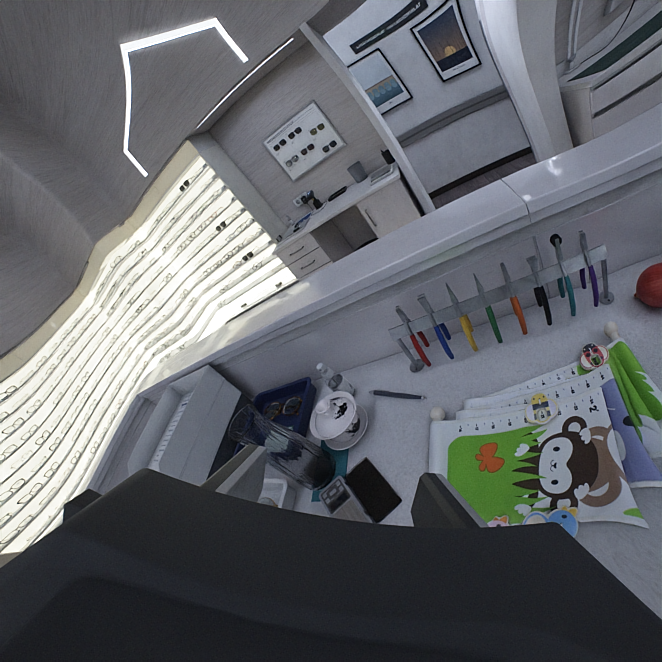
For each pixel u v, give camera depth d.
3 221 2.018
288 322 0.619
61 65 1.534
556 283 0.467
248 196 2.343
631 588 0.200
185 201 2.456
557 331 0.437
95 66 1.501
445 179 3.304
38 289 2.161
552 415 0.339
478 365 0.501
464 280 0.503
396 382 0.596
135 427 0.992
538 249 0.436
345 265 0.601
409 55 2.382
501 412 0.404
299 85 1.830
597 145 0.348
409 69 2.496
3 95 1.715
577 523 0.233
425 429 0.480
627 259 0.395
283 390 0.769
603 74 1.057
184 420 0.647
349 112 1.940
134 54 1.430
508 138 2.782
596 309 0.405
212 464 0.663
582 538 0.232
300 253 2.256
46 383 2.144
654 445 0.234
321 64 1.699
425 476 0.105
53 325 2.254
